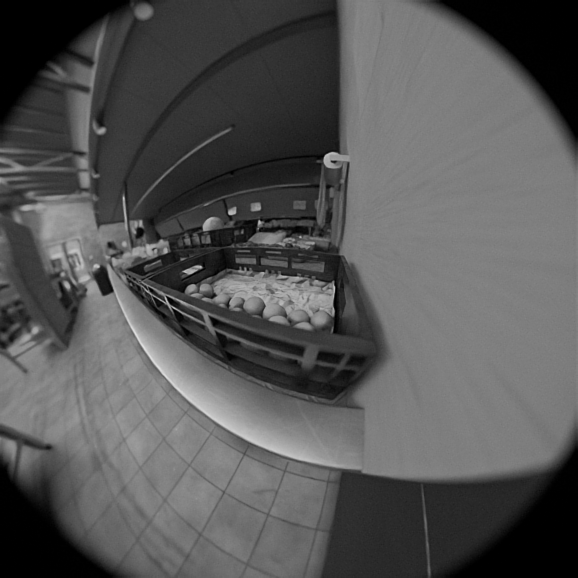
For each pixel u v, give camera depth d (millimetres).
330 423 72
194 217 3611
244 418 76
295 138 1169
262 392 101
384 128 56
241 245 597
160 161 1029
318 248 744
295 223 2660
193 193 3025
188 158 1273
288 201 2594
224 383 104
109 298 1324
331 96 384
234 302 235
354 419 71
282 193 2456
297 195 2410
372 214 155
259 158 1774
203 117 556
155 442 214
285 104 549
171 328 210
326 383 102
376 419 56
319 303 297
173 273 250
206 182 2484
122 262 750
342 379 103
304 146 1362
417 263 61
